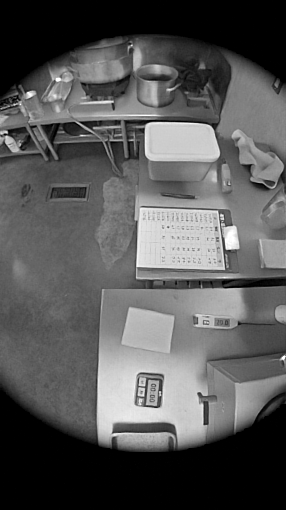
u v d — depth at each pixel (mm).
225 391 324
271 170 666
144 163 701
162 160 556
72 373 1100
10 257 1370
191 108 1330
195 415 414
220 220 614
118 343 478
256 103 824
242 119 984
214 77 1300
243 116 969
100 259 1383
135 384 429
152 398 416
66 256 1385
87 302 1269
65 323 1213
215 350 475
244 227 611
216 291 533
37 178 1652
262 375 310
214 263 559
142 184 665
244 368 367
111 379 444
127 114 1283
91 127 1706
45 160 1736
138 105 1328
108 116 1283
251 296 528
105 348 472
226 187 642
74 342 1171
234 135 690
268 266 543
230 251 575
